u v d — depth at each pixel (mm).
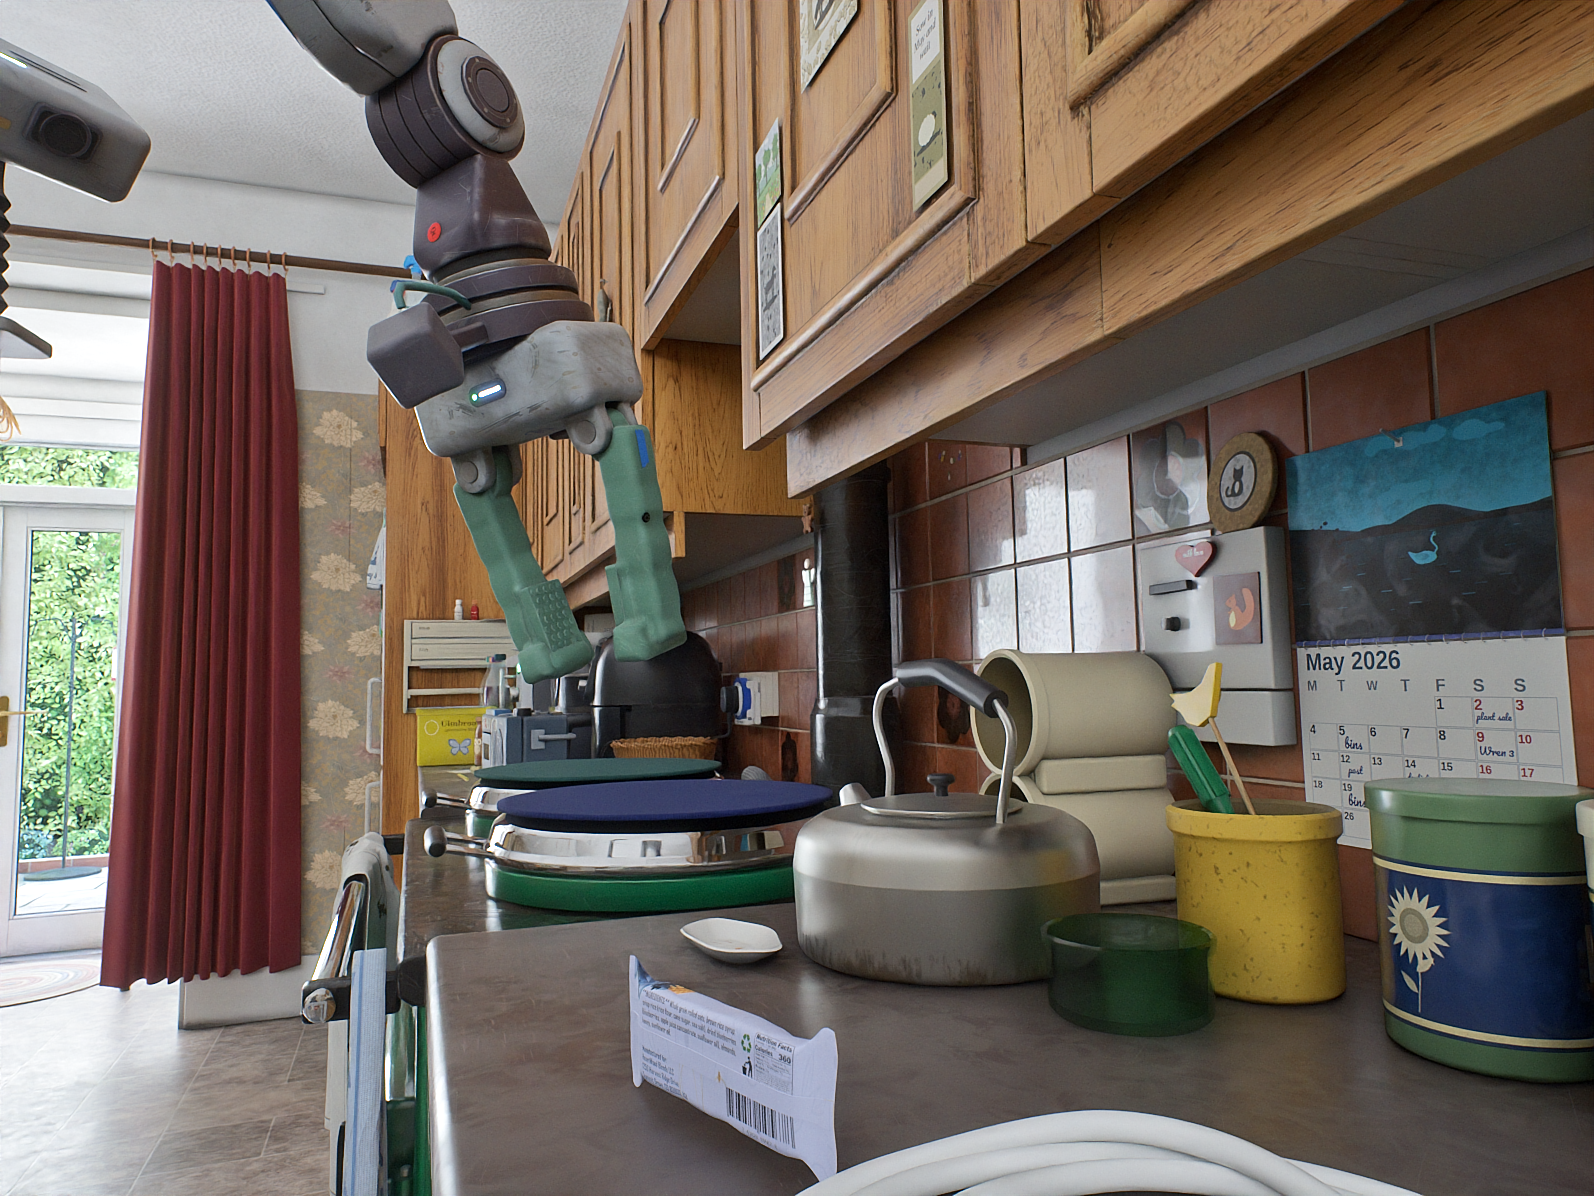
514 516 468
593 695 2253
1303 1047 574
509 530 462
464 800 1619
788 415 1003
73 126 575
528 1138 476
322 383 3945
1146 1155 428
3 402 4285
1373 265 719
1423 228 662
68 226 3721
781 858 1047
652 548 428
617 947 815
